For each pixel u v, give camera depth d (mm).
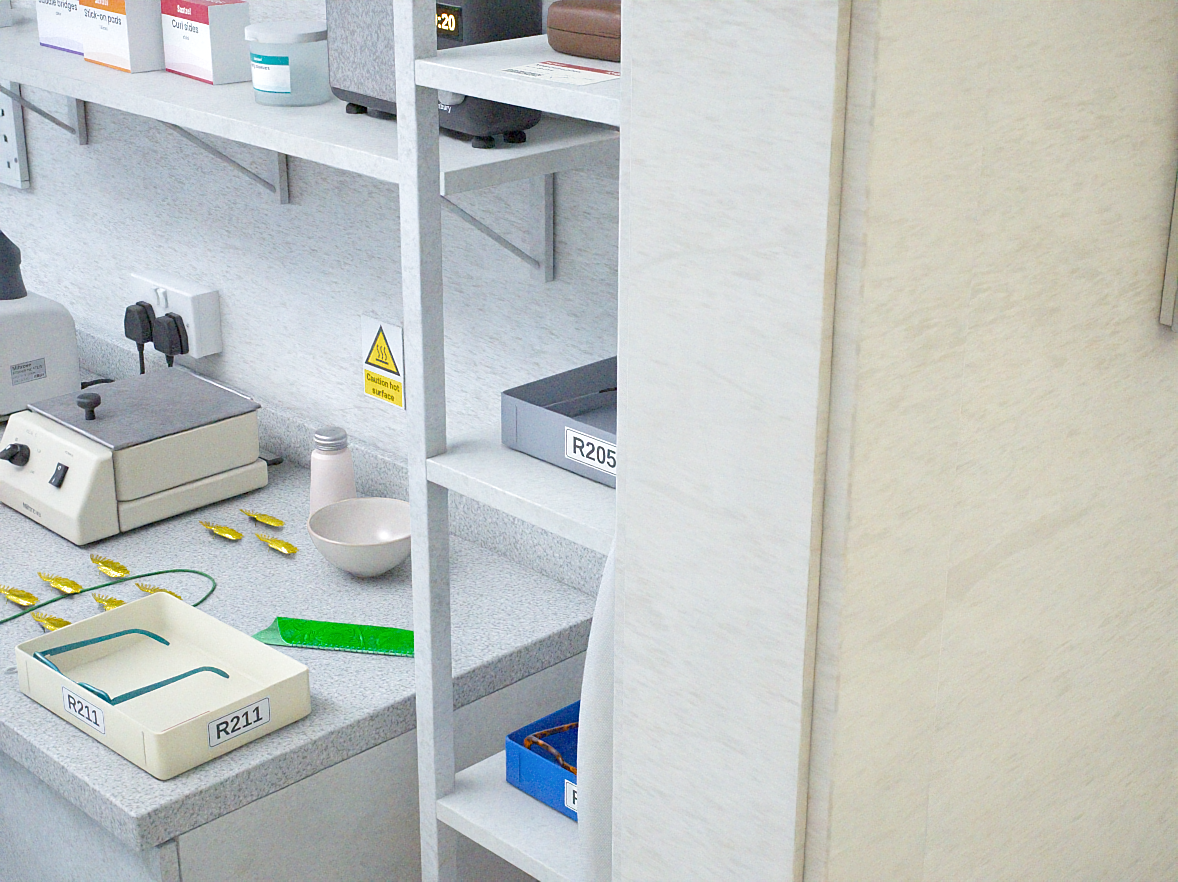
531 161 1705
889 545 747
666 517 786
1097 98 797
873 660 761
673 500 780
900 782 803
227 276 2371
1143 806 1030
